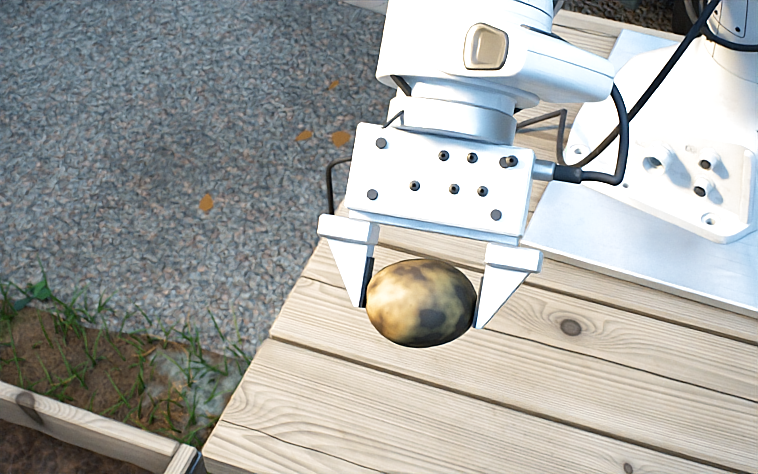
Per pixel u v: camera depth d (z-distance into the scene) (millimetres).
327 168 1143
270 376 970
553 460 910
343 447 924
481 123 644
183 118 2346
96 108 2375
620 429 926
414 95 653
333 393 957
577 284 1021
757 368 958
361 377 967
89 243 2137
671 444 915
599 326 992
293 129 2314
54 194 2221
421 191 660
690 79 1004
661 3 2539
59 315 2033
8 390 1417
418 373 968
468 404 946
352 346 987
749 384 948
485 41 610
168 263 2100
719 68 969
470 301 667
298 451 923
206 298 2045
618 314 1000
